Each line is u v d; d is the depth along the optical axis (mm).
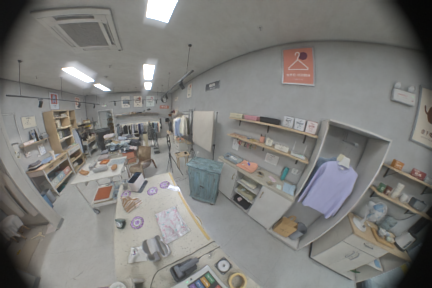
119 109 3379
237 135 1626
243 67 1324
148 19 396
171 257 299
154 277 154
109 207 934
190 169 1435
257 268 503
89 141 1980
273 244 774
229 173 1567
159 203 684
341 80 310
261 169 1385
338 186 367
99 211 725
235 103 1655
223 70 1698
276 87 1008
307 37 369
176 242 403
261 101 1249
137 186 737
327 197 448
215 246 409
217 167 1393
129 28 406
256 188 1302
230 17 496
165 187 886
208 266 270
